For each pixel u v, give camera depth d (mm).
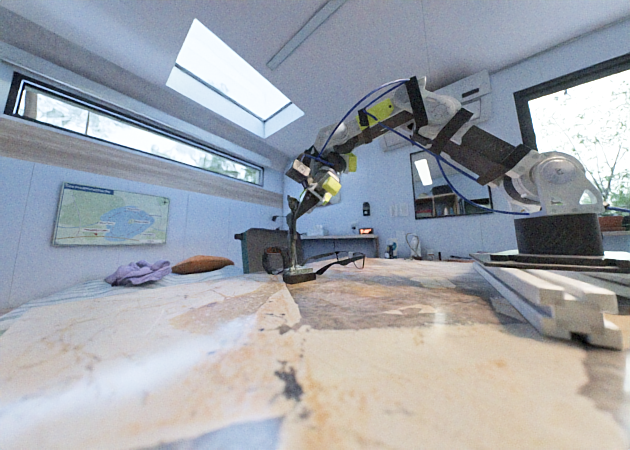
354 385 95
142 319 176
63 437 67
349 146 419
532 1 842
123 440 67
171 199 1506
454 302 218
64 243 1038
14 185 929
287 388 93
